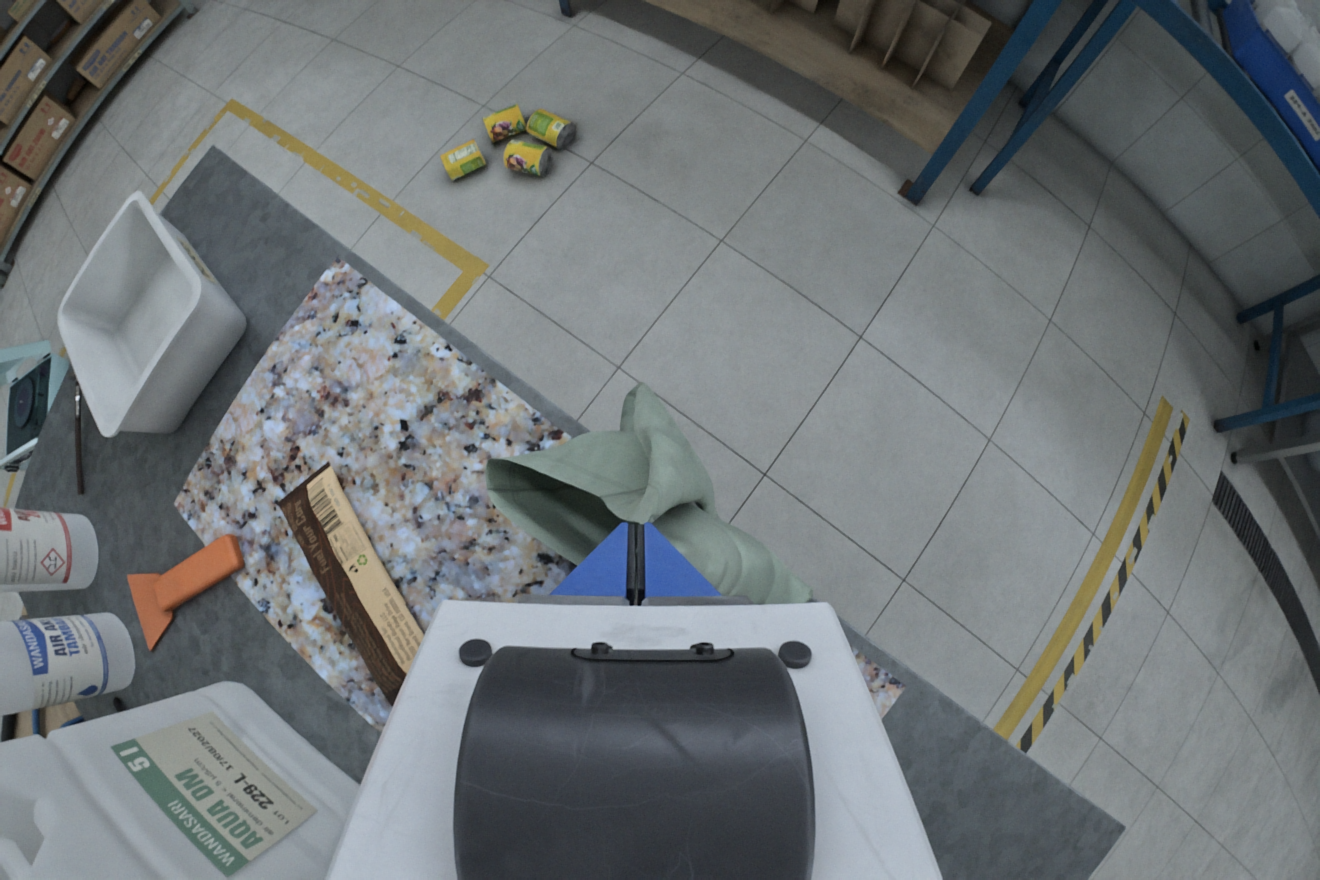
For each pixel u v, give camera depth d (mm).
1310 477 882
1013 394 1169
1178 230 1202
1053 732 1056
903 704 355
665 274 1244
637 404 343
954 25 896
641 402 342
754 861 50
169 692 380
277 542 391
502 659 70
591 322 1238
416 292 1272
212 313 365
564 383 1222
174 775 232
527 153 1226
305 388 406
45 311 1386
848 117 1283
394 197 1314
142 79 1528
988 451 1155
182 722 277
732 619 103
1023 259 1210
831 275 1226
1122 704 1047
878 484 1160
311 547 372
